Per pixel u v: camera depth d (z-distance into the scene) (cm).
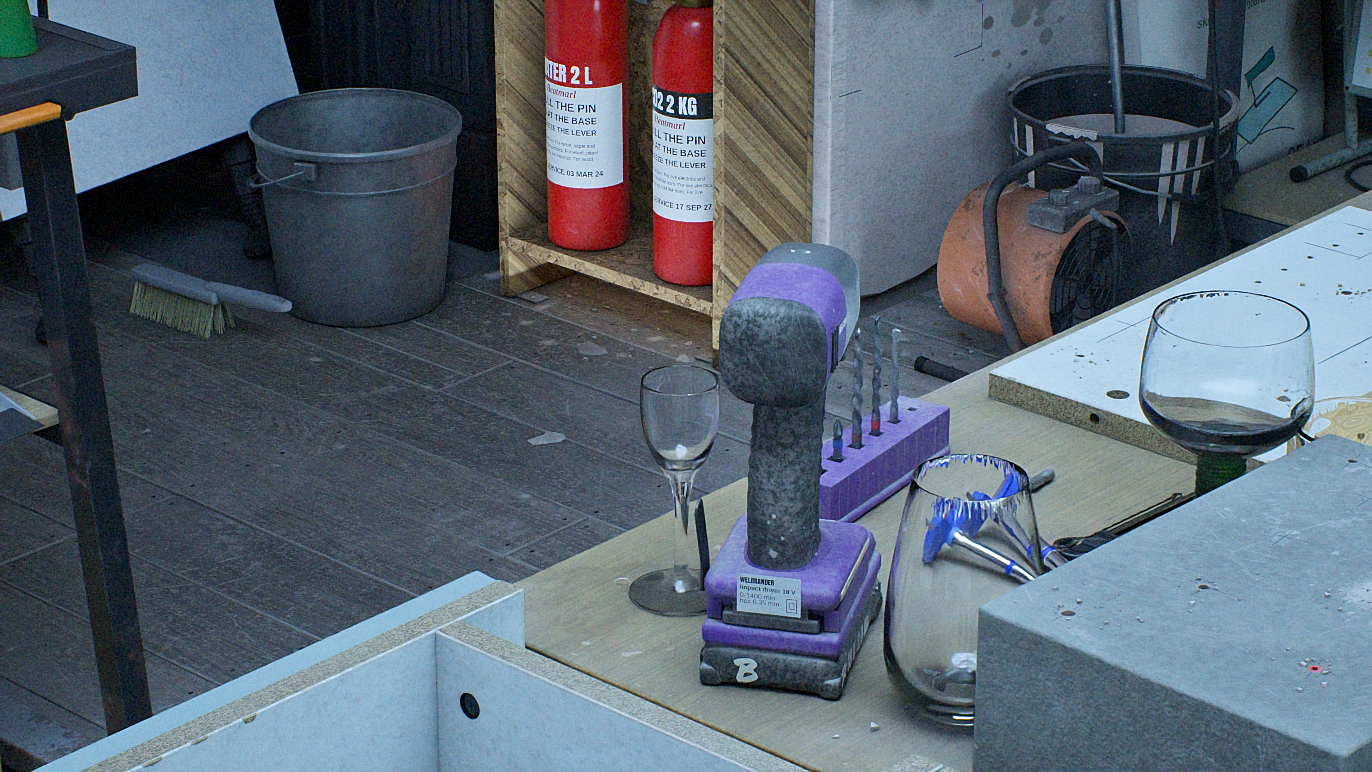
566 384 433.0
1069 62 471.3
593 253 450.4
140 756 164.7
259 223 472.8
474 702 176.7
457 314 454.9
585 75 441.1
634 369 437.3
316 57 494.9
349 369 437.4
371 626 177.7
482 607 179.5
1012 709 168.6
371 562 385.2
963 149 458.2
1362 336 222.8
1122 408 211.9
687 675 183.2
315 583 380.4
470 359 440.5
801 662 180.2
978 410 216.2
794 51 430.0
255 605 375.4
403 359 440.5
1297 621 166.7
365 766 175.9
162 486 404.5
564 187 448.0
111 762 164.2
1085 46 473.2
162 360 440.3
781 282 174.3
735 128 425.4
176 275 451.3
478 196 473.9
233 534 392.2
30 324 451.9
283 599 376.7
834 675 180.1
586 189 447.1
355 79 492.3
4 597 377.2
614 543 198.3
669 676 183.0
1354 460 184.6
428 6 470.1
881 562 195.9
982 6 452.8
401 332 449.1
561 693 171.5
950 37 449.4
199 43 461.8
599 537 391.3
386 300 449.2
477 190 473.7
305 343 445.6
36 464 410.4
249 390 431.1
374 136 464.7
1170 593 169.6
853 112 438.2
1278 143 487.4
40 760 335.0
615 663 184.4
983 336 447.8
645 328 450.3
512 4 445.5
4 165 332.6
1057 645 165.3
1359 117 493.6
